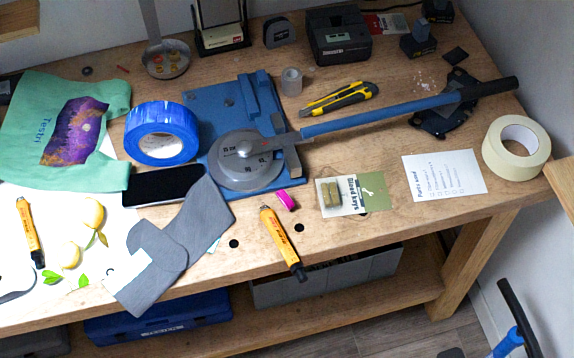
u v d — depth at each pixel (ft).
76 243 3.471
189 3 4.246
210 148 3.766
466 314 6.117
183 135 3.522
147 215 3.583
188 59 4.226
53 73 4.220
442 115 3.968
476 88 3.771
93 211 3.431
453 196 3.661
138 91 4.117
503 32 4.411
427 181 3.719
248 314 5.280
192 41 4.382
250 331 5.195
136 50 4.336
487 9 4.551
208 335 5.170
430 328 6.039
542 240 4.561
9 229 3.516
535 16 3.939
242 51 4.324
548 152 3.648
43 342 4.737
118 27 4.233
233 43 4.305
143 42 4.382
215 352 5.090
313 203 3.635
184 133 3.508
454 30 4.471
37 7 3.726
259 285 4.840
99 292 3.309
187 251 3.423
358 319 5.484
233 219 3.541
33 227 3.475
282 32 4.231
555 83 3.915
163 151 3.713
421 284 5.440
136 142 3.534
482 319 5.975
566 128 3.916
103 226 3.536
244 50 4.329
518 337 4.305
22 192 3.661
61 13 3.971
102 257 3.425
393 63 4.269
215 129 3.886
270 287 4.931
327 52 4.116
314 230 3.536
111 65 4.256
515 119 3.792
